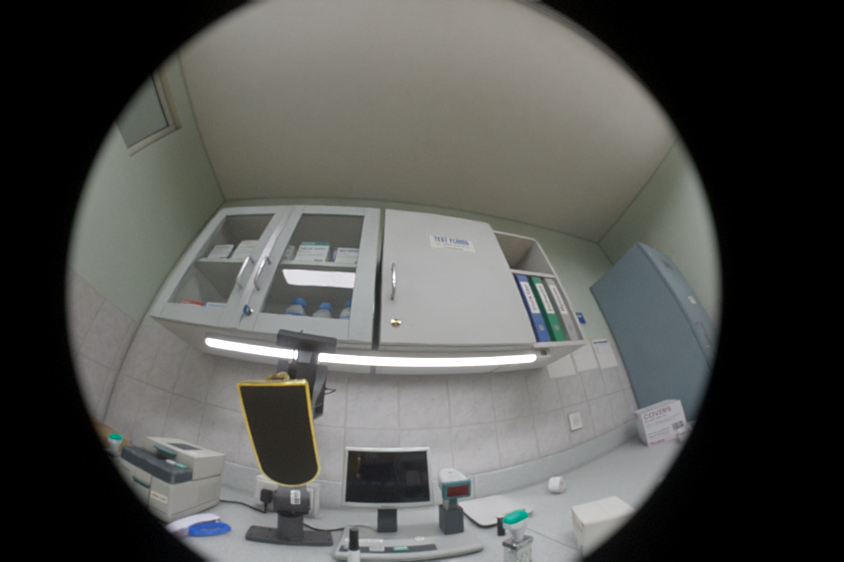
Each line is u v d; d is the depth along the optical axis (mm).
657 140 781
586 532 161
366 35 662
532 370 898
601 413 764
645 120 712
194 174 1032
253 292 591
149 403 563
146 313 796
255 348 552
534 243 1013
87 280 431
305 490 351
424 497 381
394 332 573
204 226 1243
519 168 1279
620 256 1498
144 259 767
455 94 925
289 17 527
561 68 670
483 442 700
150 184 709
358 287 646
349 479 405
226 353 721
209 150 1072
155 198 769
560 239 1651
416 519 449
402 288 662
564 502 360
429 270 719
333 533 347
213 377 710
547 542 218
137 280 731
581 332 688
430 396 801
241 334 540
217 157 1130
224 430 602
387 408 758
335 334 550
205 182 1161
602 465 510
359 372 814
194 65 586
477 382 849
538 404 799
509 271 770
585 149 1051
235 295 575
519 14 485
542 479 583
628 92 621
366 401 765
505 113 979
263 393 186
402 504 368
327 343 422
